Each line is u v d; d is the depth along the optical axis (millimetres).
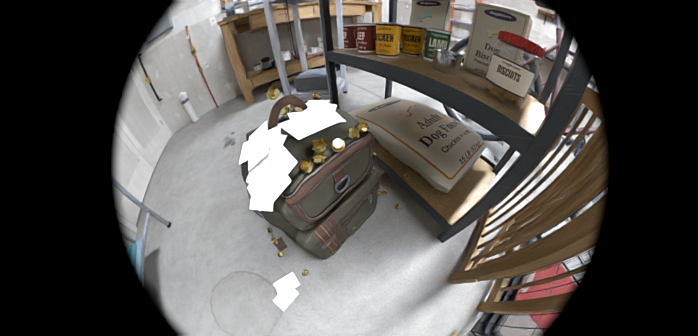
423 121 548
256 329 280
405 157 528
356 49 508
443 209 455
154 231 417
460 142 461
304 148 243
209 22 819
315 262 463
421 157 470
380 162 613
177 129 1225
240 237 501
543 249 128
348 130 295
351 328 319
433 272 424
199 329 203
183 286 298
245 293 359
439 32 321
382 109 654
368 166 348
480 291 348
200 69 1038
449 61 288
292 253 480
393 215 576
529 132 158
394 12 543
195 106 1279
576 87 67
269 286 392
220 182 687
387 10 1838
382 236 524
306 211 250
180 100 1015
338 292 398
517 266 166
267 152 209
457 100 249
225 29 766
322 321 332
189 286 309
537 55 121
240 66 1078
